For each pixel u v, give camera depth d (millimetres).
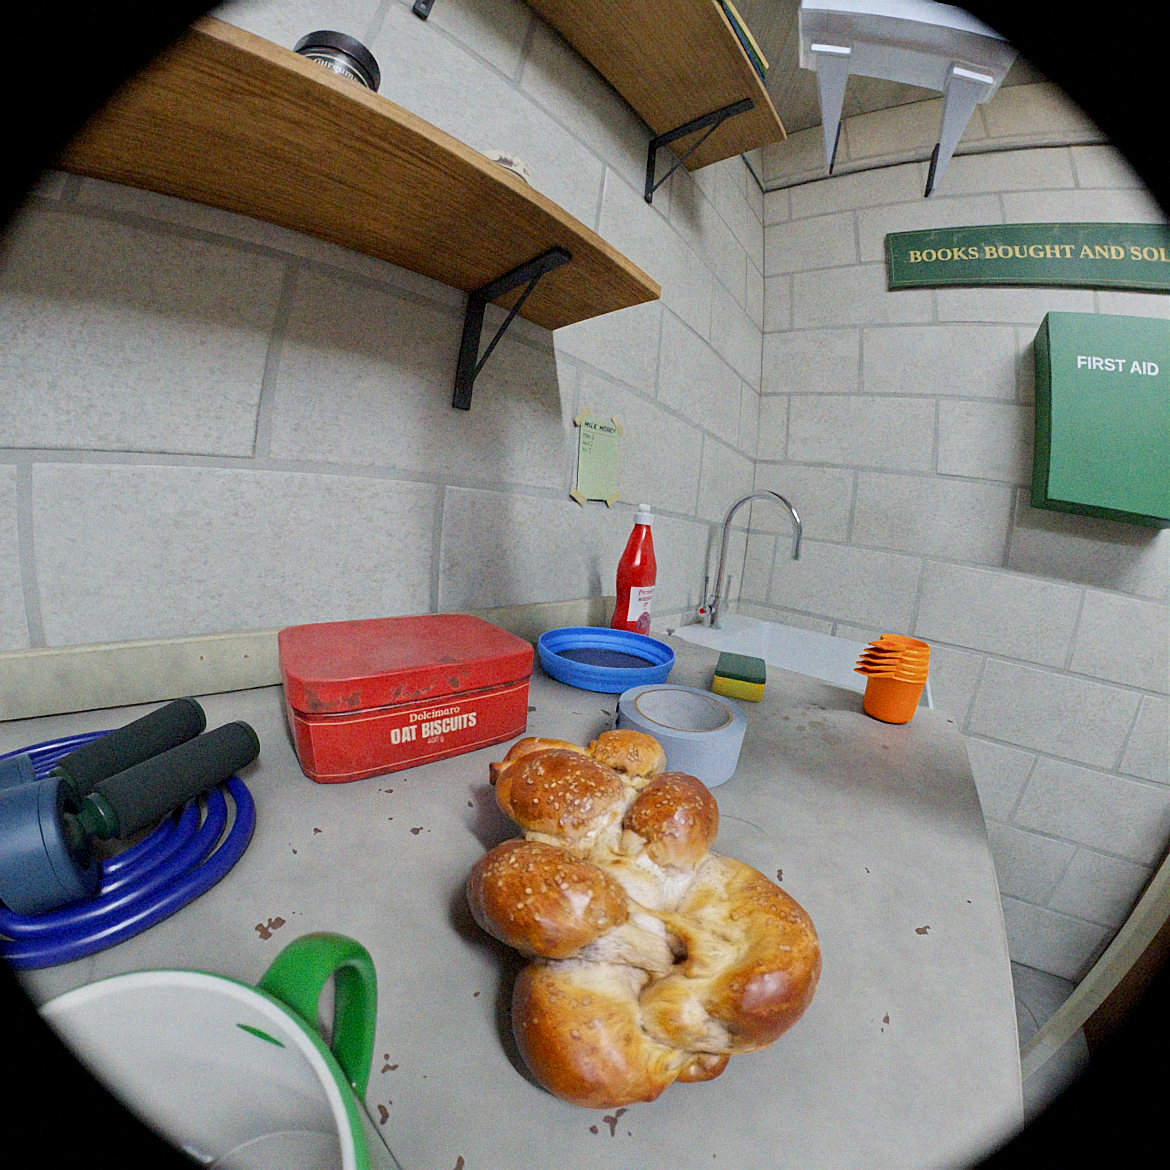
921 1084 76
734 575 1262
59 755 155
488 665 314
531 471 610
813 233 998
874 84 658
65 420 192
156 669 267
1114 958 172
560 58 424
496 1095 86
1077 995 191
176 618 299
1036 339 628
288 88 136
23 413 164
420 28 273
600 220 592
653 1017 99
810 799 281
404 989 120
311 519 392
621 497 776
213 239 240
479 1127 74
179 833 147
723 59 400
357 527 434
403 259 370
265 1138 50
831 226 955
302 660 253
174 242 215
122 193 164
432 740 290
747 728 407
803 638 1139
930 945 138
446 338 460
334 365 371
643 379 762
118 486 240
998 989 103
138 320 216
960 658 868
